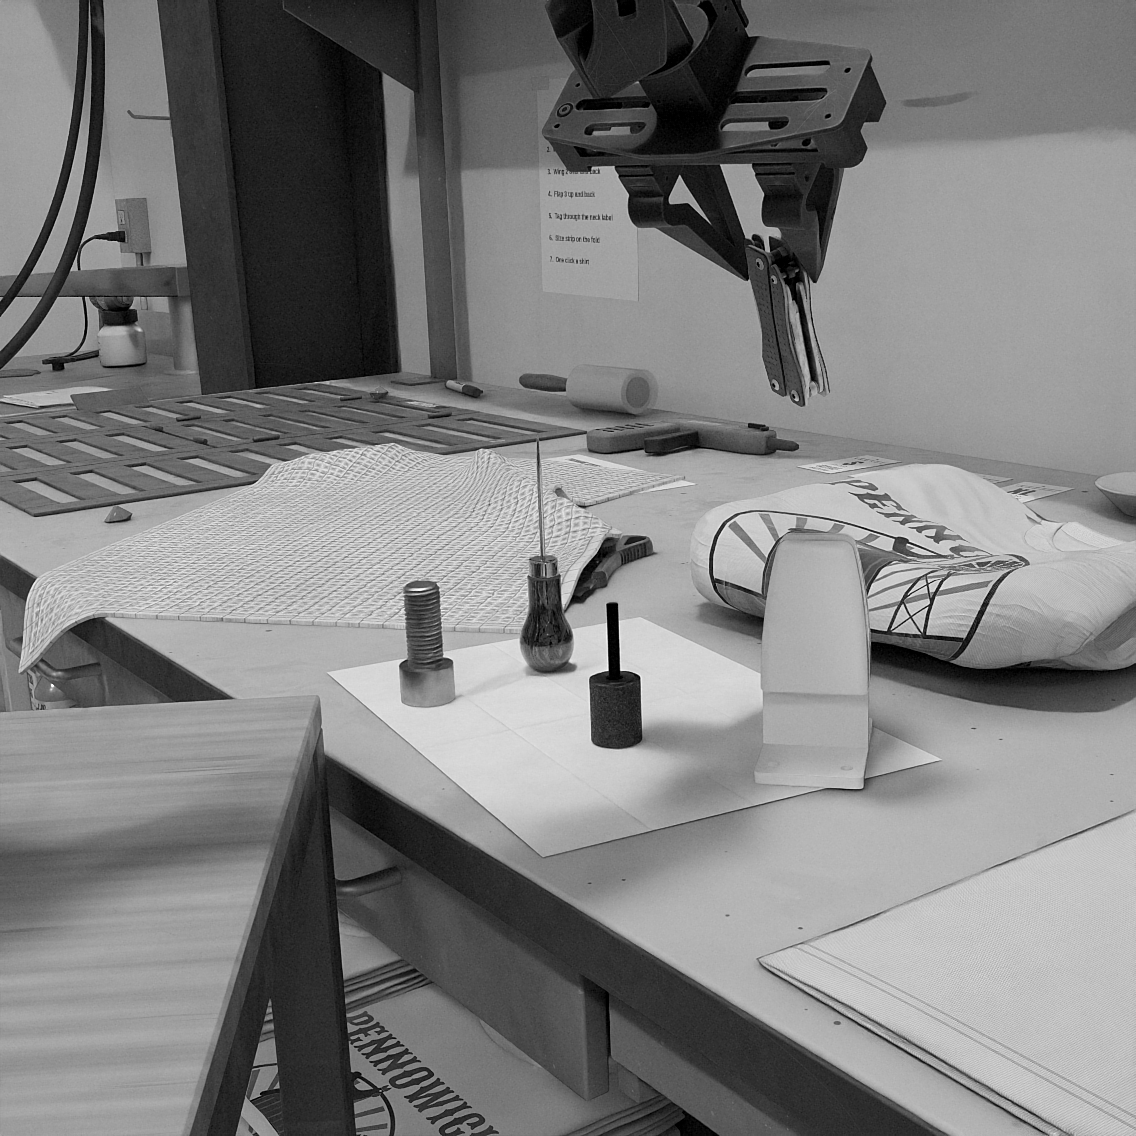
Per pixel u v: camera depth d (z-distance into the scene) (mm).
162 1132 397
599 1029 684
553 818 678
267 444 1725
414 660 831
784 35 1657
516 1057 1338
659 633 950
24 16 3282
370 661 920
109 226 3463
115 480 1552
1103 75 1346
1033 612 776
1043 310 1440
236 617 1018
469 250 2257
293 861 632
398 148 2377
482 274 2238
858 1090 472
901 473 1081
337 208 2475
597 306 2019
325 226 2469
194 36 2264
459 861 666
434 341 2266
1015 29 1413
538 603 870
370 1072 1323
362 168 2441
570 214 2033
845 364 1665
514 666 896
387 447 1546
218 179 2288
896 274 1583
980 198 1478
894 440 1624
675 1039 619
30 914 524
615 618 753
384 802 719
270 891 556
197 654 949
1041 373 1454
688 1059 614
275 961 570
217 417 1956
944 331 1543
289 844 623
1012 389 1486
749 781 710
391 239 2443
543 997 703
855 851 634
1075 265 1403
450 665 835
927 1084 469
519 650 927
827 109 613
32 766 663
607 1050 689
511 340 2204
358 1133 1240
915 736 761
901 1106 462
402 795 714
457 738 782
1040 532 1101
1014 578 792
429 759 755
